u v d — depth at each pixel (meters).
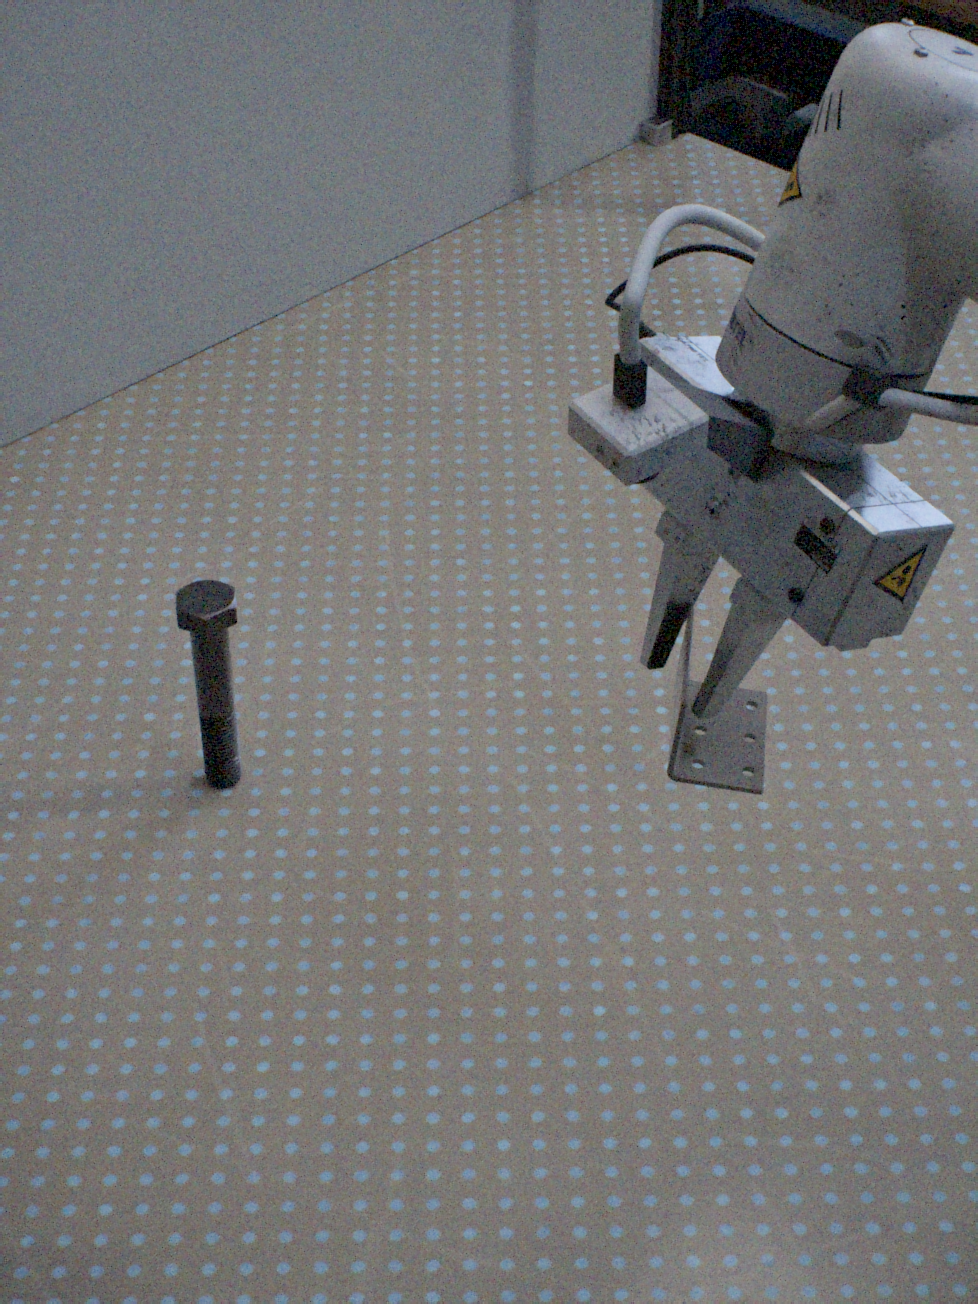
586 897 1.099
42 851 1.126
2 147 1.320
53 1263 0.928
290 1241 0.936
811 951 1.070
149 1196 0.955
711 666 0.846
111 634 1.269
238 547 1.337
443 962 1.064
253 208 1.497
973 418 0.753
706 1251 0.932
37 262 1.379
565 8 1.645
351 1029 1.030
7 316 1.380
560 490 1.386
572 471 1.403
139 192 1.415
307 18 1.456
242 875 1.112
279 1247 0.934
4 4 1.276
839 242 0.739
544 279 1.602
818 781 1.168
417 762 1.180
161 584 1.307
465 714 1.212
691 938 1.077
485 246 1.642
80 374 1.447
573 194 1.710
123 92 1.369
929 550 0.783
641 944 1.074
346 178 1.551
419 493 1.383
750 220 1.675
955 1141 0.978
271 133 1.478
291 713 1.213
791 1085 1.004
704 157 1.761
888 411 0.772
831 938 1.077
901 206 0.726
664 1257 0.930
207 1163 0.969
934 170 0.716
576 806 1.153
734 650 0.834
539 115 1.677
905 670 1.242
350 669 1.244
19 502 1.376
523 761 1.181
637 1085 1.004
